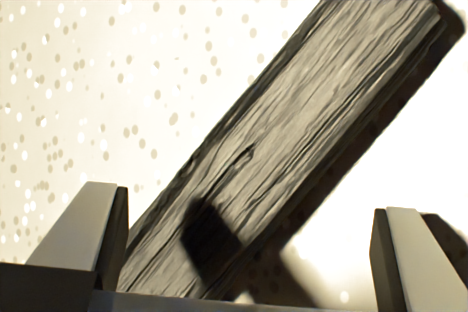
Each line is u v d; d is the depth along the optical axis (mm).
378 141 136
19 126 178
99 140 166
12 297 57
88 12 169
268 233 140
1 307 56
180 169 142
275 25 147
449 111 130
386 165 135
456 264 129
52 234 112
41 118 174
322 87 130
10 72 180
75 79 170
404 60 125
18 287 58
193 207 142
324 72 130
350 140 134
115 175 164
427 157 132
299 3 144
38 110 175
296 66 133
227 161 139
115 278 116
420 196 132
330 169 141
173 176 157
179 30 157
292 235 144
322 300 140
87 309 57
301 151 133
